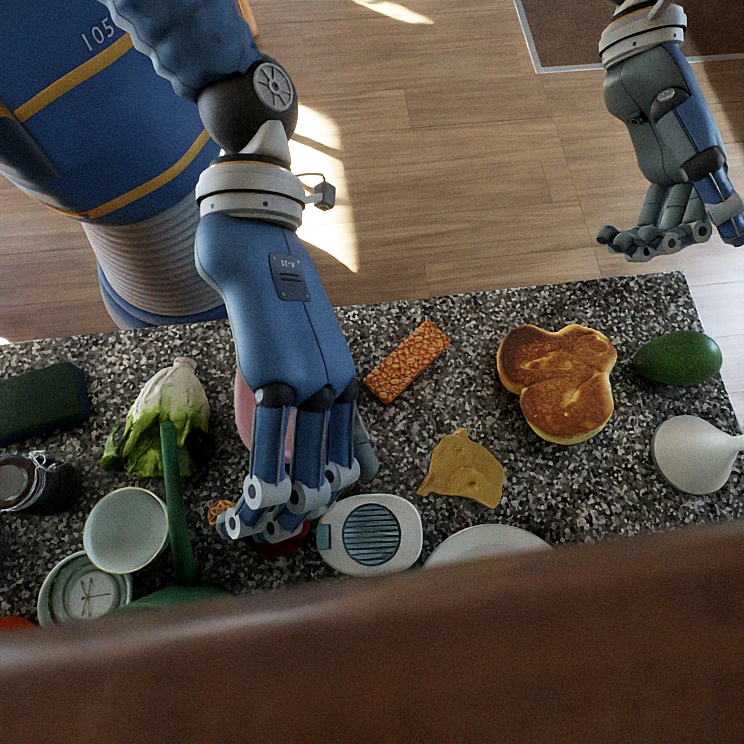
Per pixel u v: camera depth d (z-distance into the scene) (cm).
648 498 59.4
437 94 193.4
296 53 196.9
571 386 57.7
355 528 54.2
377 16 204.8
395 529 54.9
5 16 64.0
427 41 201.6
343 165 181.3
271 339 36.0
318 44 198.8
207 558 55.4
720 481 58.2
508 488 59.1
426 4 208.0
